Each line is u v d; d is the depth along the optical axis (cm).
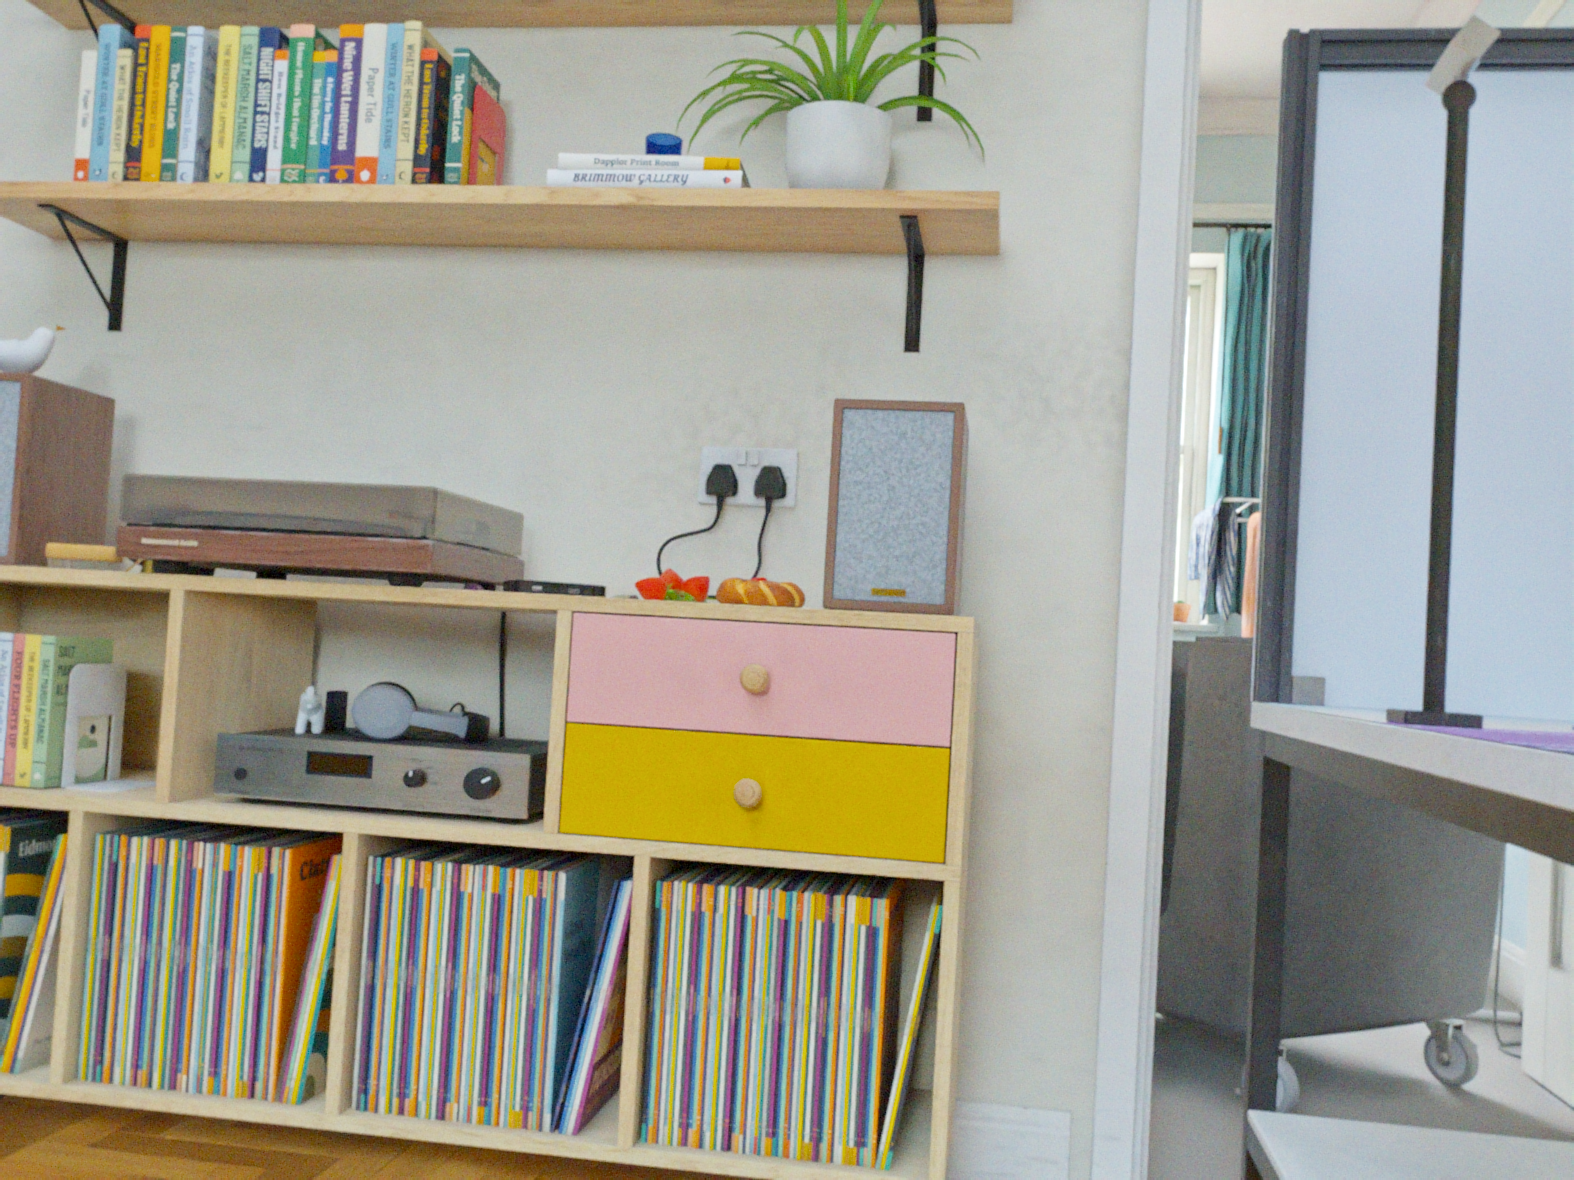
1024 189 211.0
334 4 219.2
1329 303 183.4
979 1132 204.5
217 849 185.6
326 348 225.9
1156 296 205.8
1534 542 178.6
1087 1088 203.9
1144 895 202.4
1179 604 541.4
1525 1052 286.1
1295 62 181.4
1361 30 180.5
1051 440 208.8
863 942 172.9
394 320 224.5
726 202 194.9
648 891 175.5
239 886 184.9
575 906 184.0
